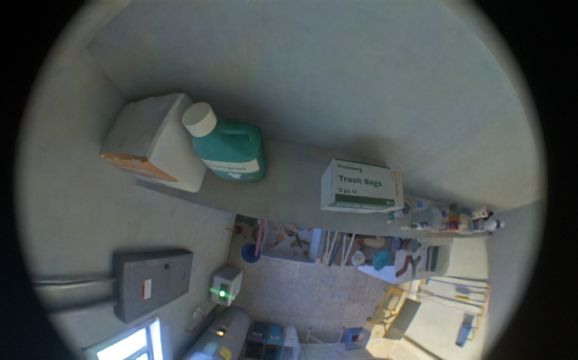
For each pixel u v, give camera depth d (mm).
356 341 1600
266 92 378
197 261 1255
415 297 1630
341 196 373
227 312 1665
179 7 127
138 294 424
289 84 340
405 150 456
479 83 97
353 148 547
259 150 390
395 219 796
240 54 265
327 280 2028
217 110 473
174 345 675
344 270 2068
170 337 664
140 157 267
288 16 171
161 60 253
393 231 774
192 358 639
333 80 299
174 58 257
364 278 2007
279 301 1931
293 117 462
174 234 906
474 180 406
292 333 1577
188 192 530
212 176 549
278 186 538
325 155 576
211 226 1529
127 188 494
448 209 637
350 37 185
